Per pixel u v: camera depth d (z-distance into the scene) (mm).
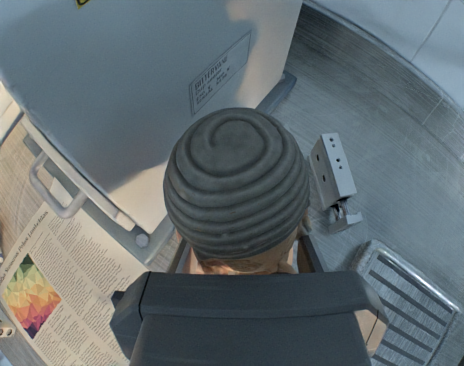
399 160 390
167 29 132
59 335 283
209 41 174
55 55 82
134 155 186
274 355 88
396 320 298
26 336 273
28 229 322
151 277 123
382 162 387
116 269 320
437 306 304
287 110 400
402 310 302
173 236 338
